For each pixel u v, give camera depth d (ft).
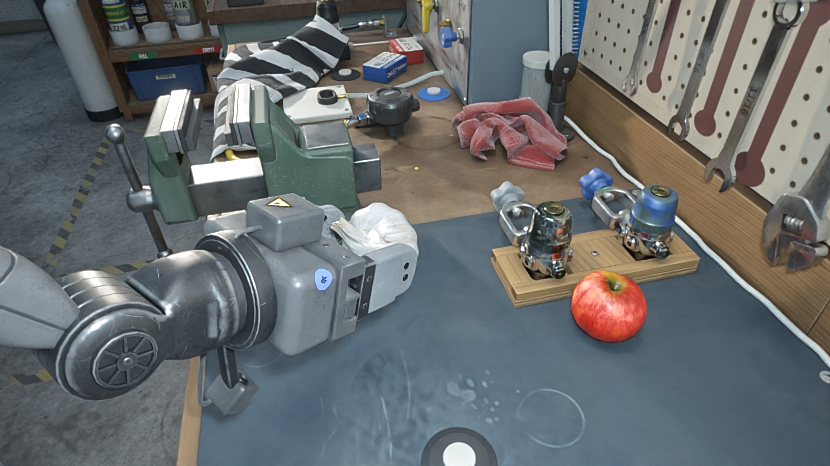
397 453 1.396
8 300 0.674
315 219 1.036
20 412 4.910
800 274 1.659
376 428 1.455
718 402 1.497
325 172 2.028
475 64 2.850
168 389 5.078
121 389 0.801
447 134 2.822
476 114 2.687
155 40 9.115
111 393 0.791
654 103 2.202
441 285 1.895
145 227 7.137
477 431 1.441
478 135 2.575
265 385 1.573
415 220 2.222
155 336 0.816
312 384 1.573
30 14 13.951
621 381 1.559
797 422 1.444
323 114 2.957
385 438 1.431
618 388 1.540
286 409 1.507
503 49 2.837
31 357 5.419
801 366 1.589
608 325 1.570
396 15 5.235
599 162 2.564
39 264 6.574
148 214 2.072
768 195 1.720
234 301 0.915
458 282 1.906
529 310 1.791
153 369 0.837
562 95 2.633
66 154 8.779
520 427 1.448
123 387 0.802
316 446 1.416
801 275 1.656
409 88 3.316
